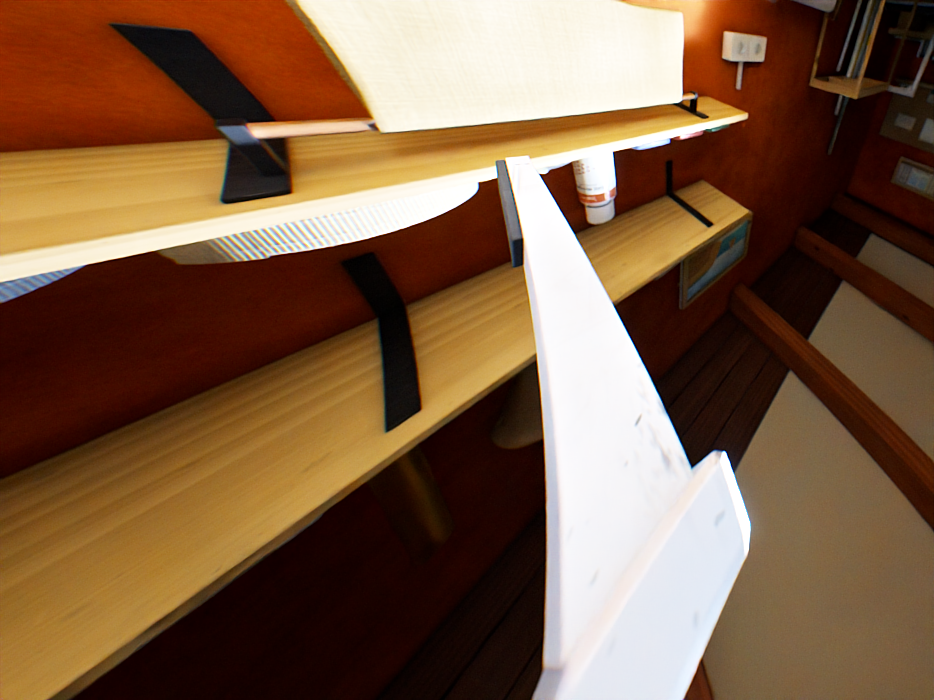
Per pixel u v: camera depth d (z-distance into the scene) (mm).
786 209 1804
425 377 438
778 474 1123
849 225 2547
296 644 649
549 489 56
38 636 328
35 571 350
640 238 705
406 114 340
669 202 852
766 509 1056
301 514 356
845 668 900
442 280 537
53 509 375
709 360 1378
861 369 1487
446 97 355
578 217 681
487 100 380
